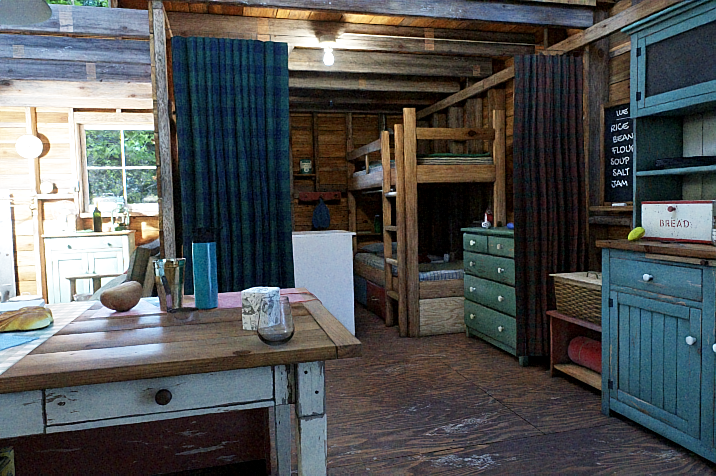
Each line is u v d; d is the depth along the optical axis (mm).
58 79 4071
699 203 2181
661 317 2182
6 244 5060
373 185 4868
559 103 3141
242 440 2013
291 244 2801
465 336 4066
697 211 2192
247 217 2701
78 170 5214
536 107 3127
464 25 3517
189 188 2648
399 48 3489
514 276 3305
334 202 6038
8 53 3447
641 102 2432
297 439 1234
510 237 3369
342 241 3915
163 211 2608
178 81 2590
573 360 3048
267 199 2761
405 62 4140
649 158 2523
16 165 5203
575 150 3183
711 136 2415
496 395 2821
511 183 4405
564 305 2951
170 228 2621
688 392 2068
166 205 2610
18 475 1822
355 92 5293
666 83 2302
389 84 4748
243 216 2705
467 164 4170
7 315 1408
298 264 3840
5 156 5174
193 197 2676
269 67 2712
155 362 1077
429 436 2350
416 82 4812
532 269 3164
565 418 2503
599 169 3271
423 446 2255
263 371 1190
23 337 1306
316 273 3878
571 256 3233
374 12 2812
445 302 4135
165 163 2599
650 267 2219
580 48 3266
